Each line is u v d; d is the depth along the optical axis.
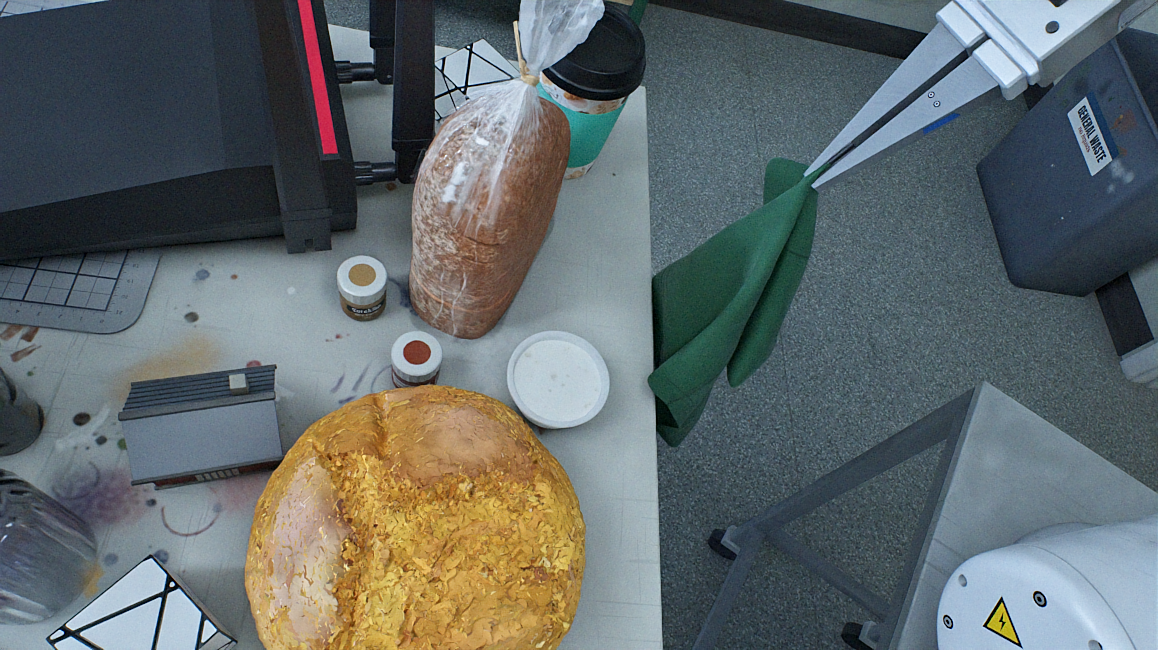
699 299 0.565
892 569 1.551
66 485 0.459
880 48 2.367
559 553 0.439
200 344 0.520
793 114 2.147
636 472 0.552
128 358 0.504
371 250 0.587
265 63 0.389
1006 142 2.105
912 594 0.691
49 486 0.457
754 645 1.411
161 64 0.516
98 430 0.478
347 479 0.426
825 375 1.743
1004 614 0.472
